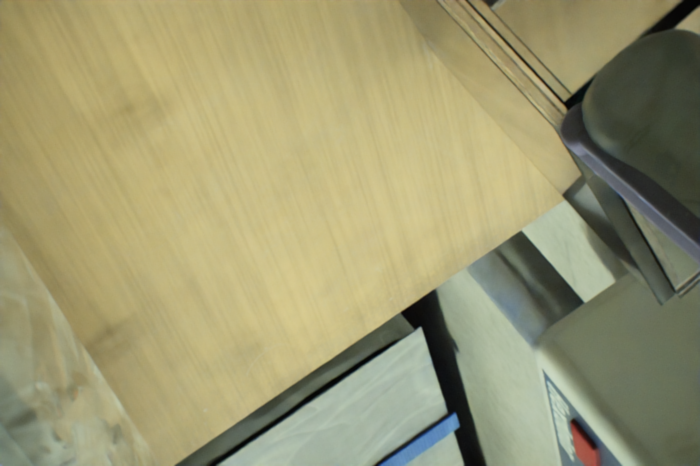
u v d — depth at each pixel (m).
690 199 0.131
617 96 0.139
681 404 0.677
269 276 0.392
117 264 0.359
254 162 0.361
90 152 0.332
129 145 0.336
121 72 0.322
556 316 0.830
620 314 0.701
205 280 0.379
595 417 0.685
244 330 0.401
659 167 0.134
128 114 0.330
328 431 1.350
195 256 0.372
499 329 1.297
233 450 1.538
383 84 0.368
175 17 0.320
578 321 0.703
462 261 0.434
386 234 0.407
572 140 0.143
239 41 0.334
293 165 0.369
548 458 1.410
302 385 1.310
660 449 0.669
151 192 0.349
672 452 0.668
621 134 0.138
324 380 1.310
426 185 0.402
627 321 0.699
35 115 0.317
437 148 0.395
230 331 0.398
